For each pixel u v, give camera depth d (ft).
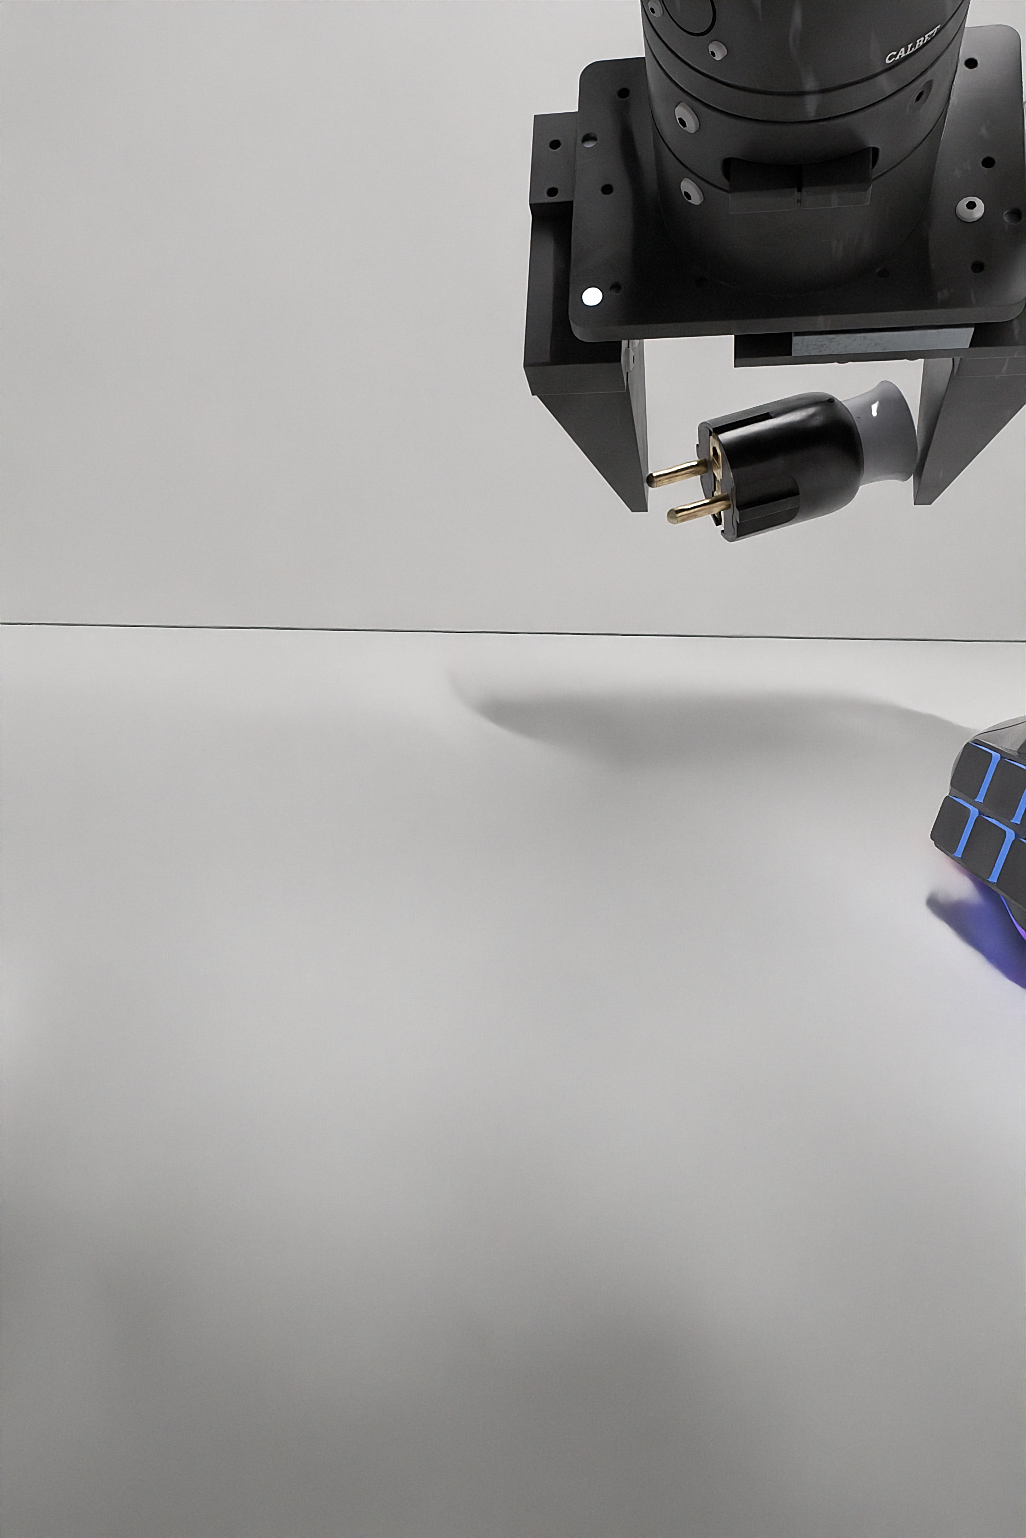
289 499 1.906
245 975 0.522
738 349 0.996
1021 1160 0.396
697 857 0.733
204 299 1.822
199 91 1.767
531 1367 0.290
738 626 2.120
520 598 2.022
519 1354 0.295
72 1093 0.413
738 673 1.623
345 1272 0.323
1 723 1.061
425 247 1.880
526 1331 0.303
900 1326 0.311
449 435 1.943
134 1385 0.279
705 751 1.068
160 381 1.830
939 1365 0.297
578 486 2.007
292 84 1.793
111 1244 0.331
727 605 2.108
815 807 0.875
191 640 1.737
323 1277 0.321
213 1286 0.315
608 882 0.675
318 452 1.902
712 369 2.021
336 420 1.899
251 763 0.942
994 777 0.603
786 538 2.109
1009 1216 0.363
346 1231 0.341
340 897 0.630
